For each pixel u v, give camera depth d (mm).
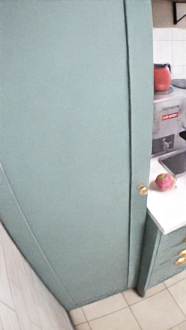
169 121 919
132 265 1137
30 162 575
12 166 561
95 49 471
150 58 522
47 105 508
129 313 1285
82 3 396
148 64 531
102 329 1203
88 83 515
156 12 912
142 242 1020
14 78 442
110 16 434
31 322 471
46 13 384
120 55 500
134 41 482
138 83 553
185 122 958
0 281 414
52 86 487
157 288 1415
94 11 416
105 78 522
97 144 623
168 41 1020
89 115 564
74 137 584
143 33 476
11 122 496
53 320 744
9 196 598
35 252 777
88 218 784
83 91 522
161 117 891
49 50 436
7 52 403
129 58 505
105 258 995
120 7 427
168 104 867
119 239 940
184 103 895
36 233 732
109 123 600
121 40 478
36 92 480
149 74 548
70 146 595
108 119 591
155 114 872
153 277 1175
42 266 845
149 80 559
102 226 840
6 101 464
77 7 398
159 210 861
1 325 296
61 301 1124
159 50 1036
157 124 904
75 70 485
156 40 997
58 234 775
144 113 613
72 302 1184
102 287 1201
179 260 1156
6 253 563
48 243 785
